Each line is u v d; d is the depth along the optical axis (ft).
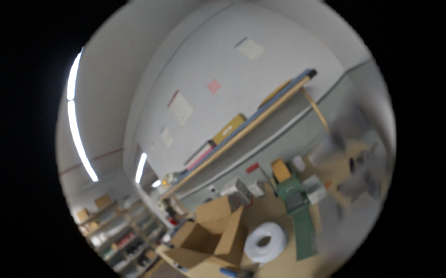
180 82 2.570
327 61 1.111
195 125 2.699
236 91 2.146
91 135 2.251
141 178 14.193
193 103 2.574
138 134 4.040
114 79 2.038
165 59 2.581
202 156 1.872
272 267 0.416
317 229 0.502
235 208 2.007
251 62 1.857
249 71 1.933
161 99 2.966
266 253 0.570
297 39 1.240
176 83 2.625
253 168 1.447
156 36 1.996
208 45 2.030
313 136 1.765
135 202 5.869
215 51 2.030
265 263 0.509
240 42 1.768
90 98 1.308
